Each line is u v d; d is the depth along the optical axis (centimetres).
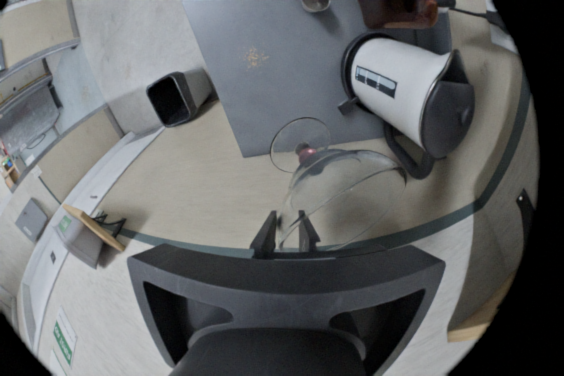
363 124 33.1
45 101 113.5
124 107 143.6
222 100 35.9
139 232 34.5
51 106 127.5
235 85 33.2
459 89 6.2
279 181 35.3
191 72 93.7
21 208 37.4
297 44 25.7
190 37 96.6
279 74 30.3
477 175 10.5
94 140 127.6
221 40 27.2
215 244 27.4
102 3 64.6
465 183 13.8
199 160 53.5
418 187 20.7
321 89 30.5
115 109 146.6
